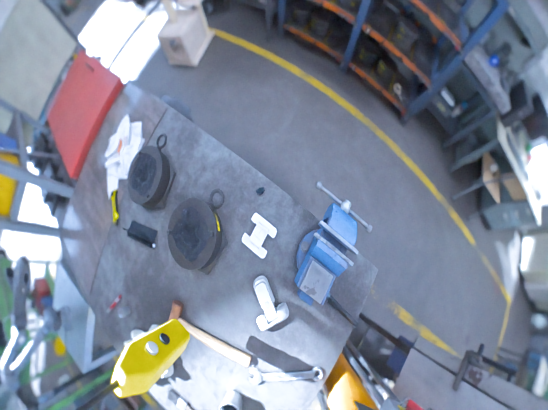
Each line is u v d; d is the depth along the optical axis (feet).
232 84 5.397
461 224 4.861
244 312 1.818
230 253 1.894
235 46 5.639
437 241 4.785
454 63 2.644
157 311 1.795
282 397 1.691
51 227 1.755
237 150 5.092
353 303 1.831
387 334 3.018
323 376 1.724
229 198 1.967
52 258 4.547
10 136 1.158
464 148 4.699
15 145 1.076
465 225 4.858
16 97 1.247
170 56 5.206
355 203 4.922
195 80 5.445
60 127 2.037
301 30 5.140
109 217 1.920
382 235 4.811
